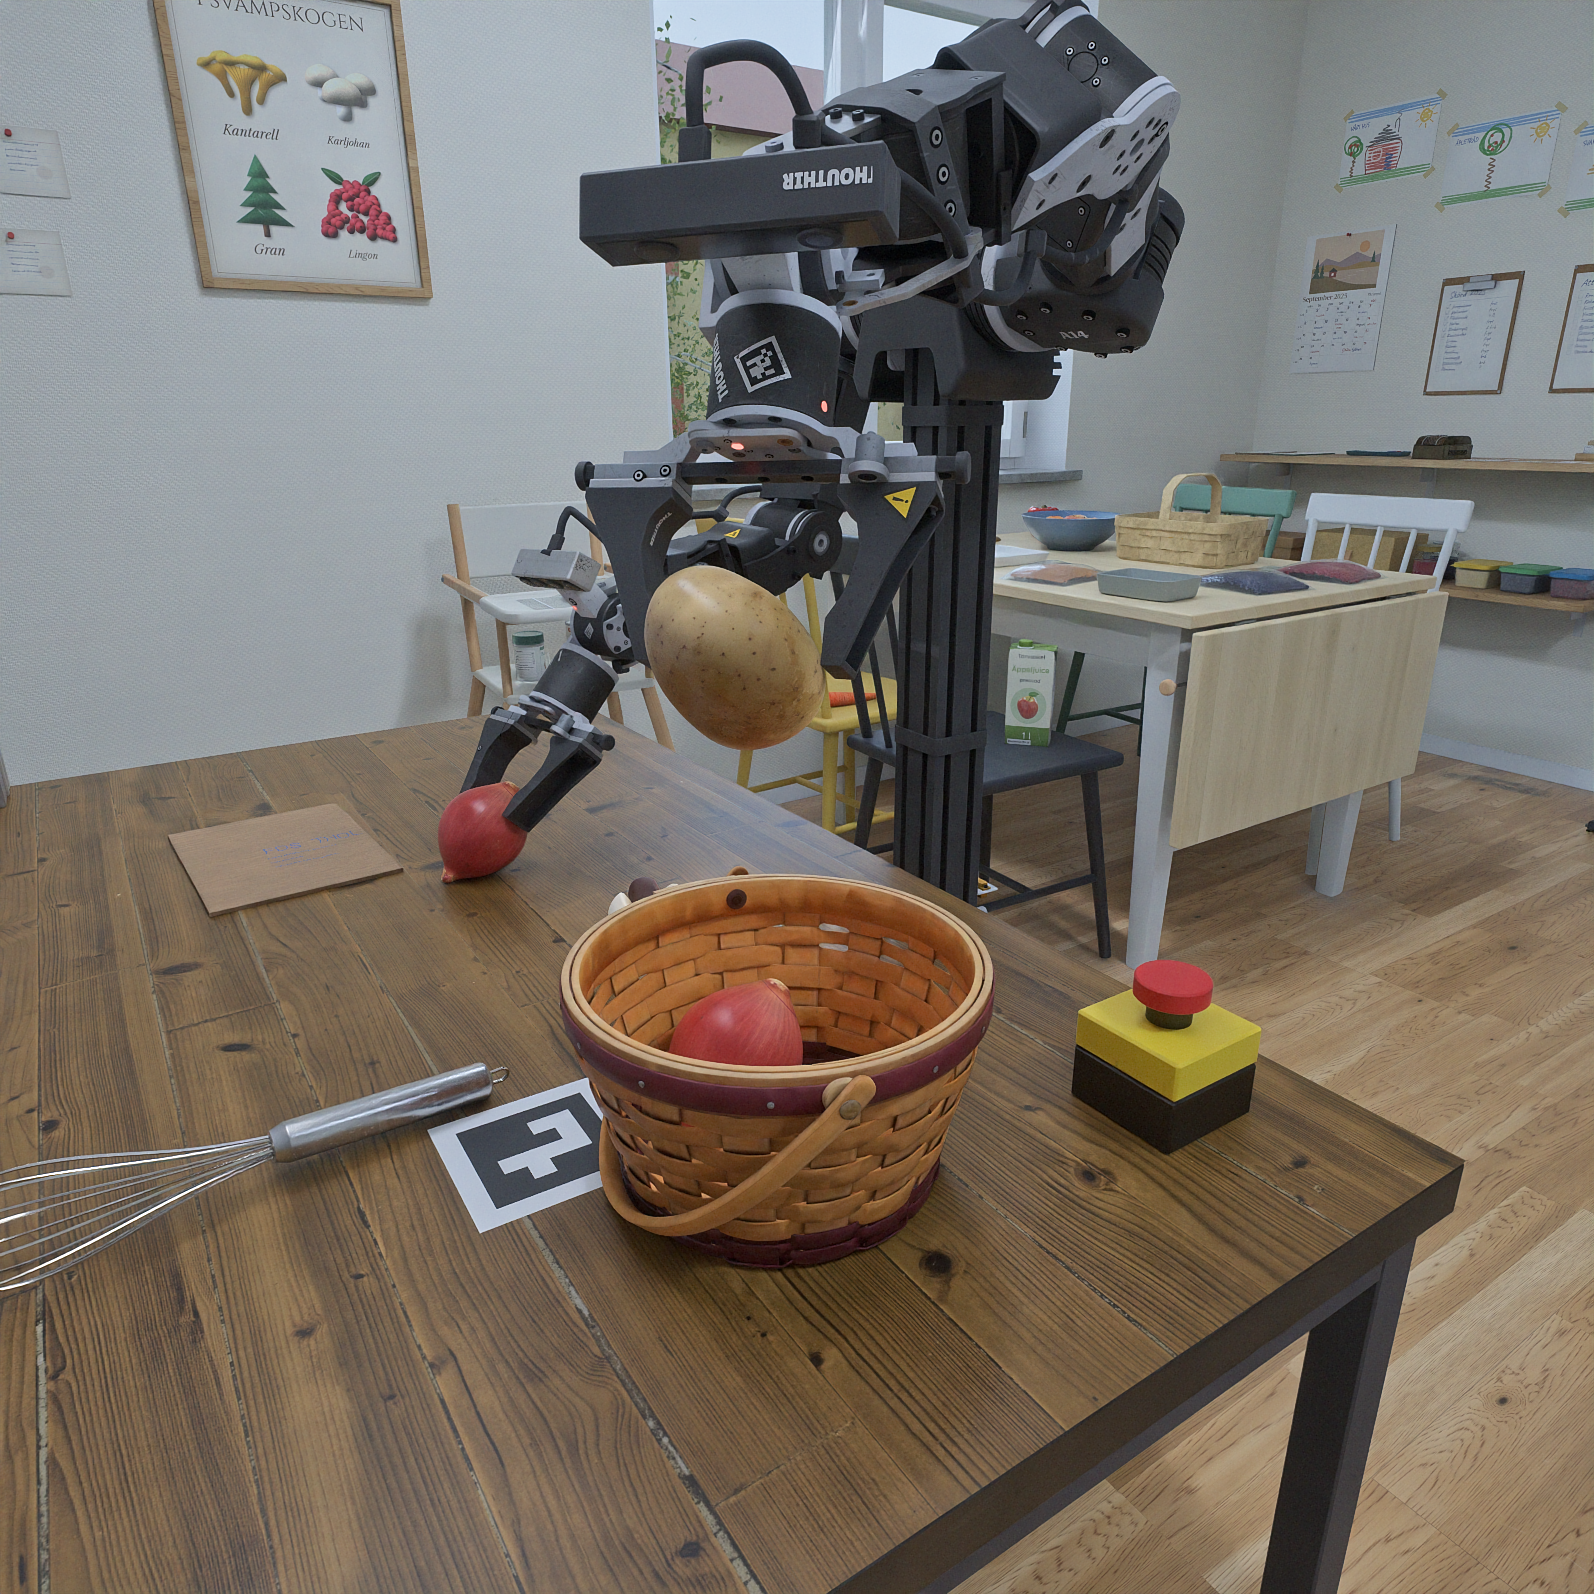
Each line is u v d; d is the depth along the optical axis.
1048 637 2.276
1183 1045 0.566
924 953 0.591
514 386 2.490
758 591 0.439
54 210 1.969
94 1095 0.626
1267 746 2.098
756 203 0.416
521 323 2.461
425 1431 0.417
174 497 2.190
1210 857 2.810
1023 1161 0.564
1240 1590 1.067
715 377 0.473
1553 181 3.063
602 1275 0.492
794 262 0.466
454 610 2.557
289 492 2.300
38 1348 0.456
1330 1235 0.512
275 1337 0.460
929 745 1.011
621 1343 0.456
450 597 2.543
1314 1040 1.992
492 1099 0.619
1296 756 2.164
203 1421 0.422
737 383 0.462
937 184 0.493
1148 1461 1.198
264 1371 0.444
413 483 2.429
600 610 0.935
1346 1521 0.645
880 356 0.974
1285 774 2.160
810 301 0.466
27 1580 0.365
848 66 2.881
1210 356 3.716
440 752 1.260
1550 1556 1.096
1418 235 3.376
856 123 0.479
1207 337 3.682
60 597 2.133
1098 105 0.530
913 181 0.468
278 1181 0.554
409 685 2.548
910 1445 0.409
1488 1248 1.497
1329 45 3.485
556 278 2.475
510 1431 0.417
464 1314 0.471
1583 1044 1.973
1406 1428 1.234
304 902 0.873
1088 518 2.771
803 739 3.220
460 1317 0.469
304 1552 0.373
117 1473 0.402
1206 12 3.292
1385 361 3.528
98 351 2.059
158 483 2.169
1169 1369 0.447
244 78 2.062
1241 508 3.145
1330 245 3.596
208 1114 0.608
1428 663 2.345
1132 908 2.216
